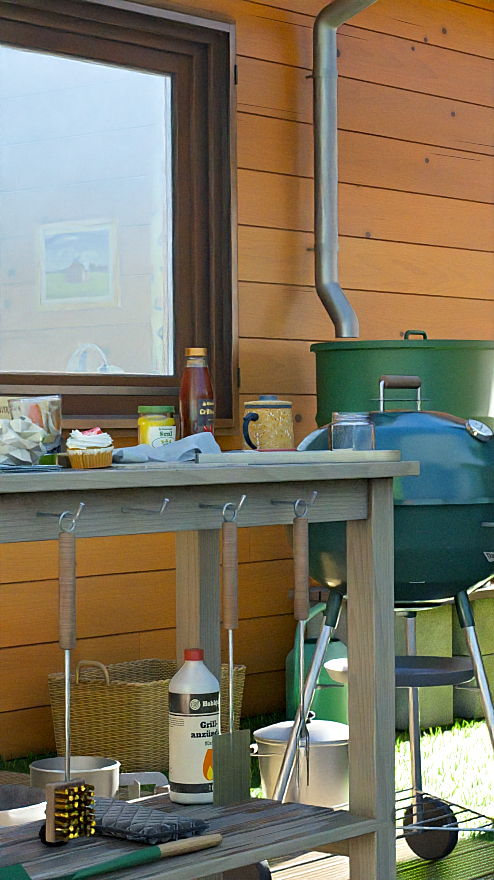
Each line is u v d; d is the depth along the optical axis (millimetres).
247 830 3123
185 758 3324
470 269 7236
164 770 5291
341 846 3252
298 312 6487
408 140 6950
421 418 3752
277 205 6407
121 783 3820
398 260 6903
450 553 3667
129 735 5249
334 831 3113
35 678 5600
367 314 6768
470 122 7237
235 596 2854
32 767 3763
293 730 3785
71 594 2609
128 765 5261
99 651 5792
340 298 6420
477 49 7272
